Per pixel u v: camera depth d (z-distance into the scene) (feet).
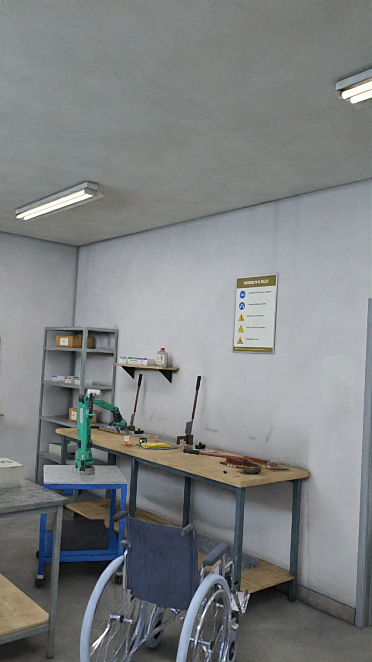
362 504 11.808
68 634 10.704
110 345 19.682
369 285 12.041
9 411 20.135
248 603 12.502
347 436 12.196
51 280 21.184
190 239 16.735
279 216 14.123
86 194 13.881
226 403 15.099
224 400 15.166
